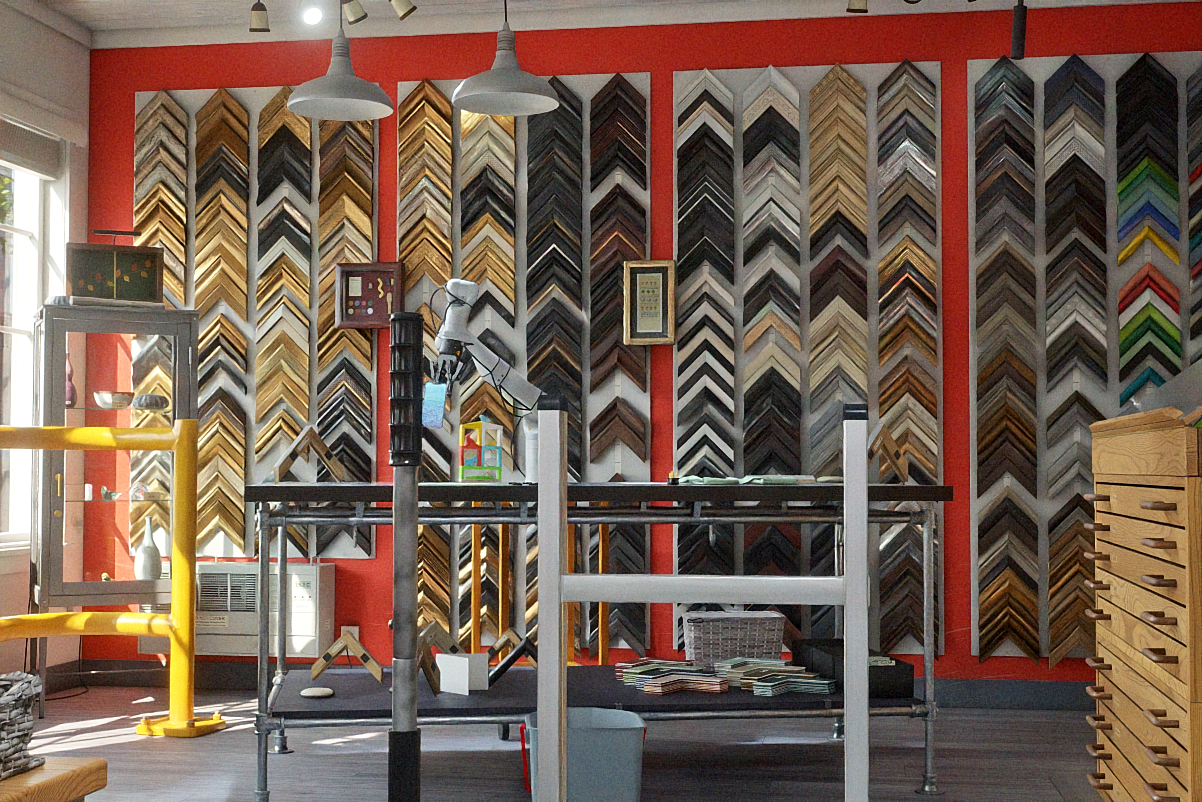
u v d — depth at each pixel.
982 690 6.211
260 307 6.723
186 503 5.630
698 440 6.399
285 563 5.254
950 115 6.319
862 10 5.735
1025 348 6.204
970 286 6.270
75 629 5.672
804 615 6.327
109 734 5.572
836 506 5.503
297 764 5.016
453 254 6.614
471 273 6.580
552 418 1.841
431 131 6.615
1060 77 6.225
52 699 6.387
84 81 6.874
